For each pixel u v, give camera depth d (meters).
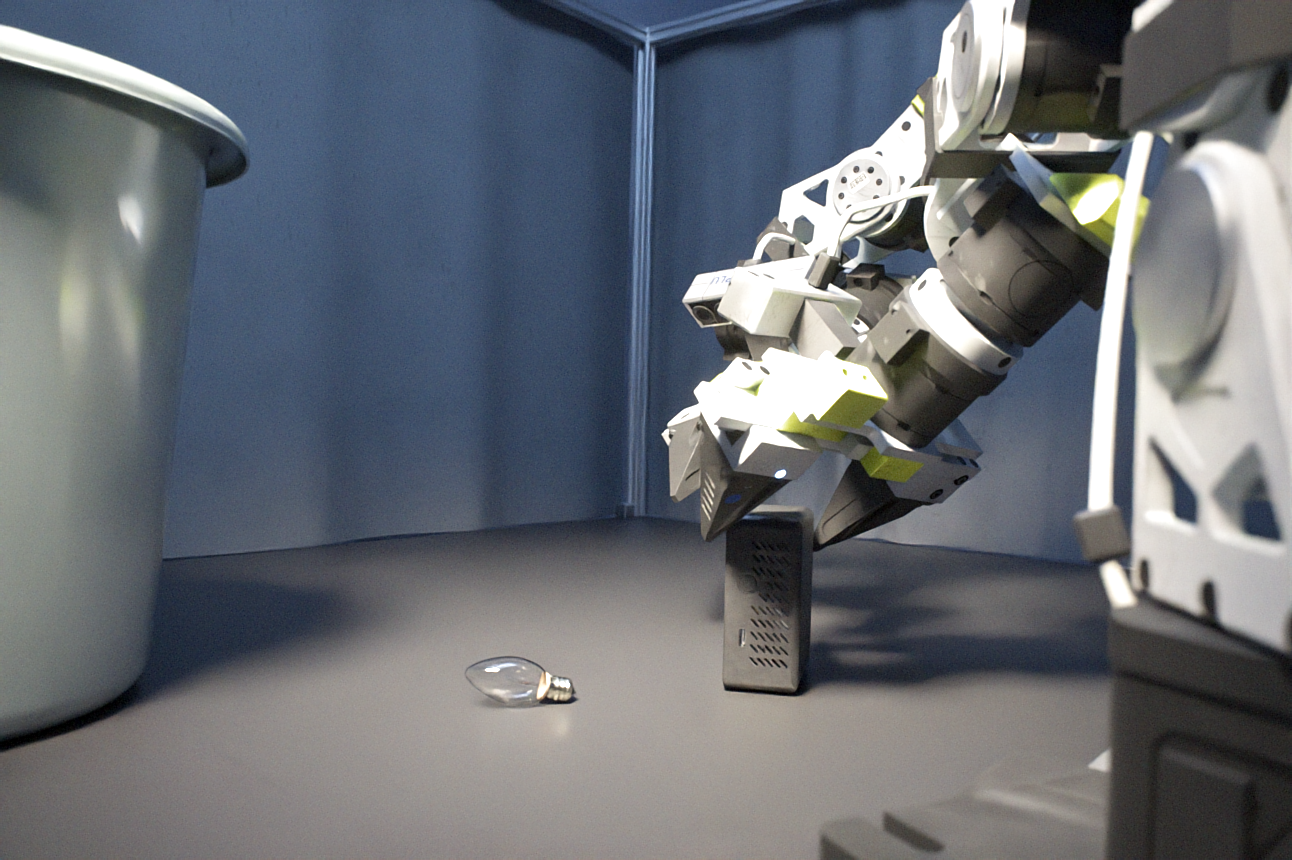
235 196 0.930
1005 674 0.563
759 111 1.272
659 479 1.365
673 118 1.349
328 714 0.460
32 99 0.381
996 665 0.583
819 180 0.688
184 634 0.609
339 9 1.011
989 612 0.743
